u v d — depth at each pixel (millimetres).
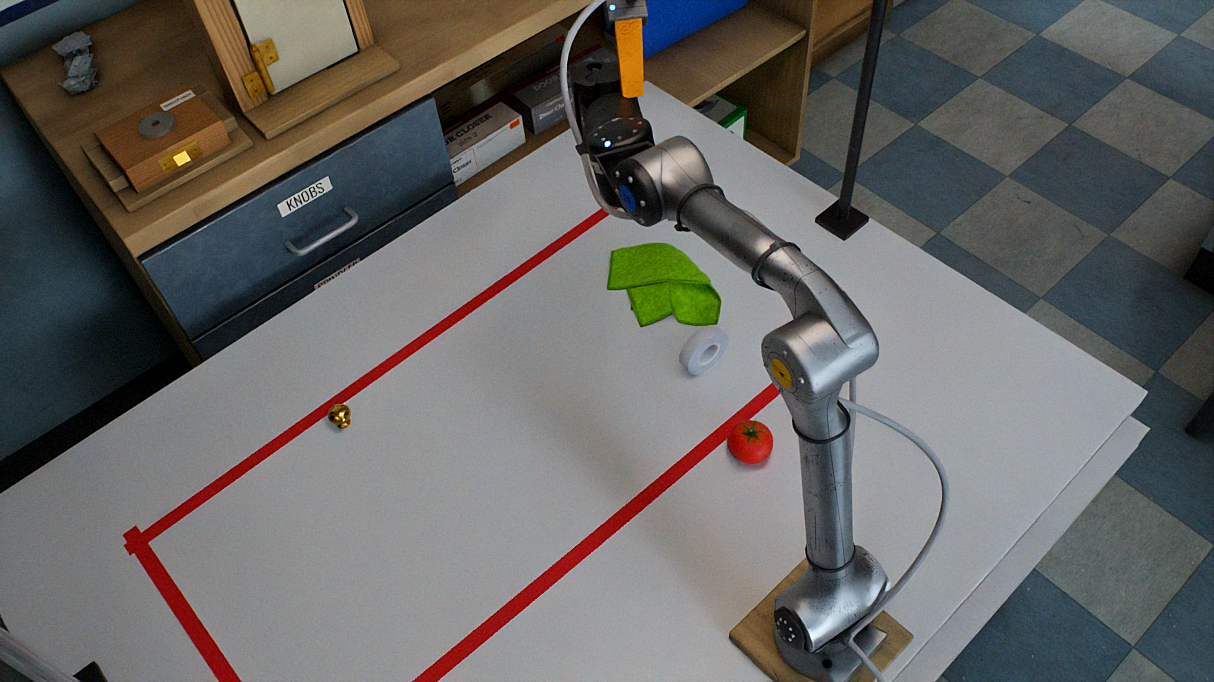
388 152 1537
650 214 863
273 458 1296
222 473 1286
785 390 776
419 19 1593
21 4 1566
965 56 2868
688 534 1187
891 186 2545
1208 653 1738
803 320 762
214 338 1517
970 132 2657
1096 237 2387
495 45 1561
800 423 805
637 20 976
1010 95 2744
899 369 1318
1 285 1826
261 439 1316
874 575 980
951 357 1325
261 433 1322
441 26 1576
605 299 1432
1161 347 2168
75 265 1909
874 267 1436
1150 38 2870
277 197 1442
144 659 1130
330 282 1490
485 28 1564
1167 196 2459
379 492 1252
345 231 1573
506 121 1946
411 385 1357
